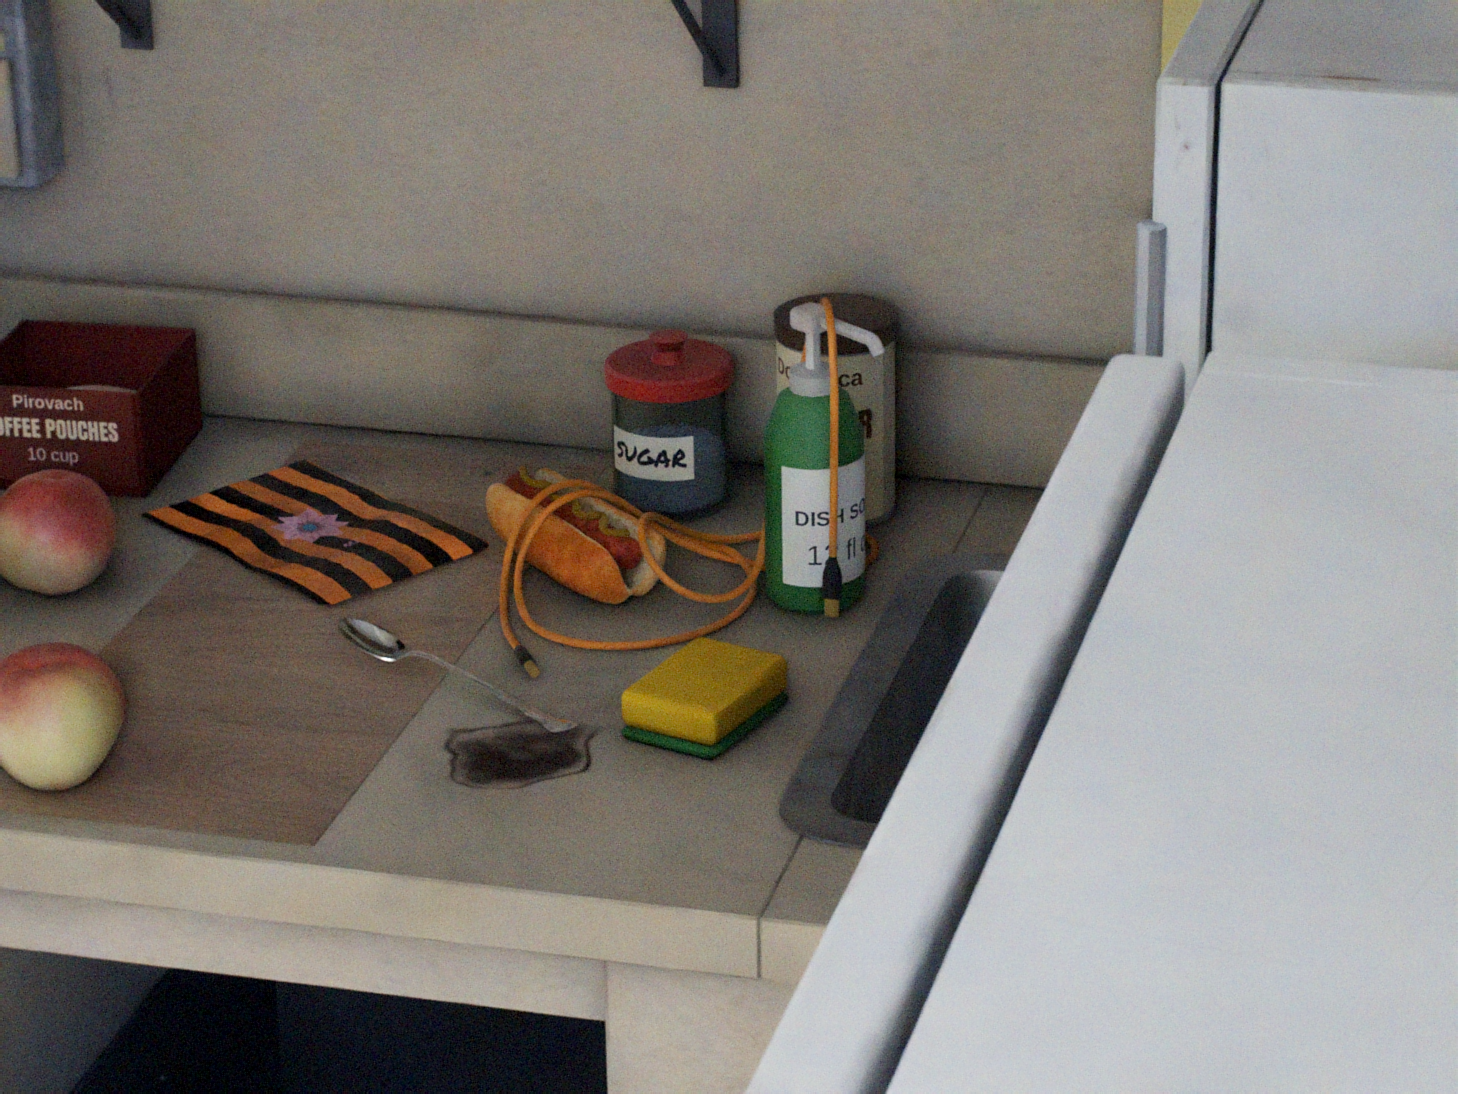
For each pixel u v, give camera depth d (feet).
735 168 8.399
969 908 1.896
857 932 1.880
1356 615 2.201
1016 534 8.228
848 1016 1.808
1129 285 8.271
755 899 6.780
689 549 8.135
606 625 7.836
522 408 8.692
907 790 2.017
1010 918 1.885
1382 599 2.220
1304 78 3.266
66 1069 8.454
